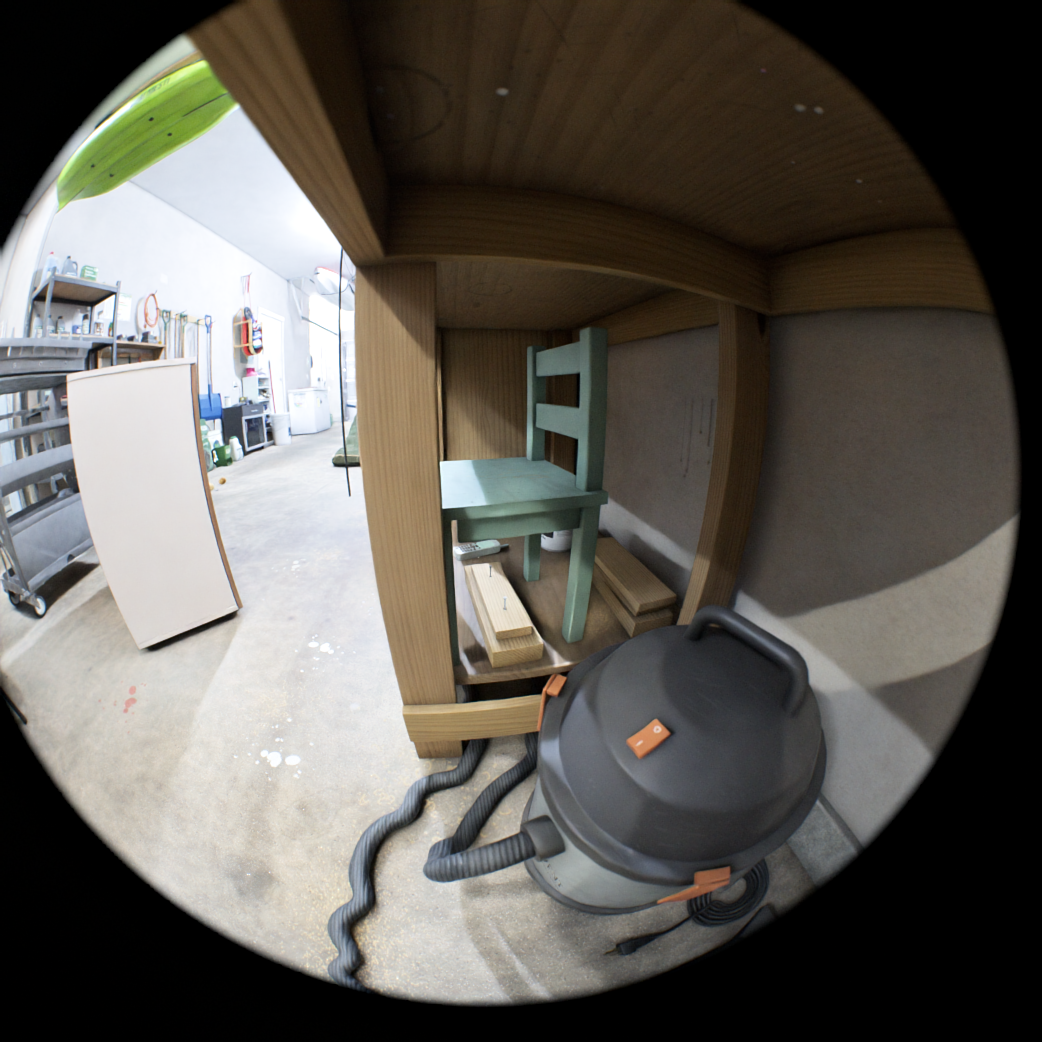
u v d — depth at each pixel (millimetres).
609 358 979
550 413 608
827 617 291
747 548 478
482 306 819
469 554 890
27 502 793
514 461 701
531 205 284
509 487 515
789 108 66
